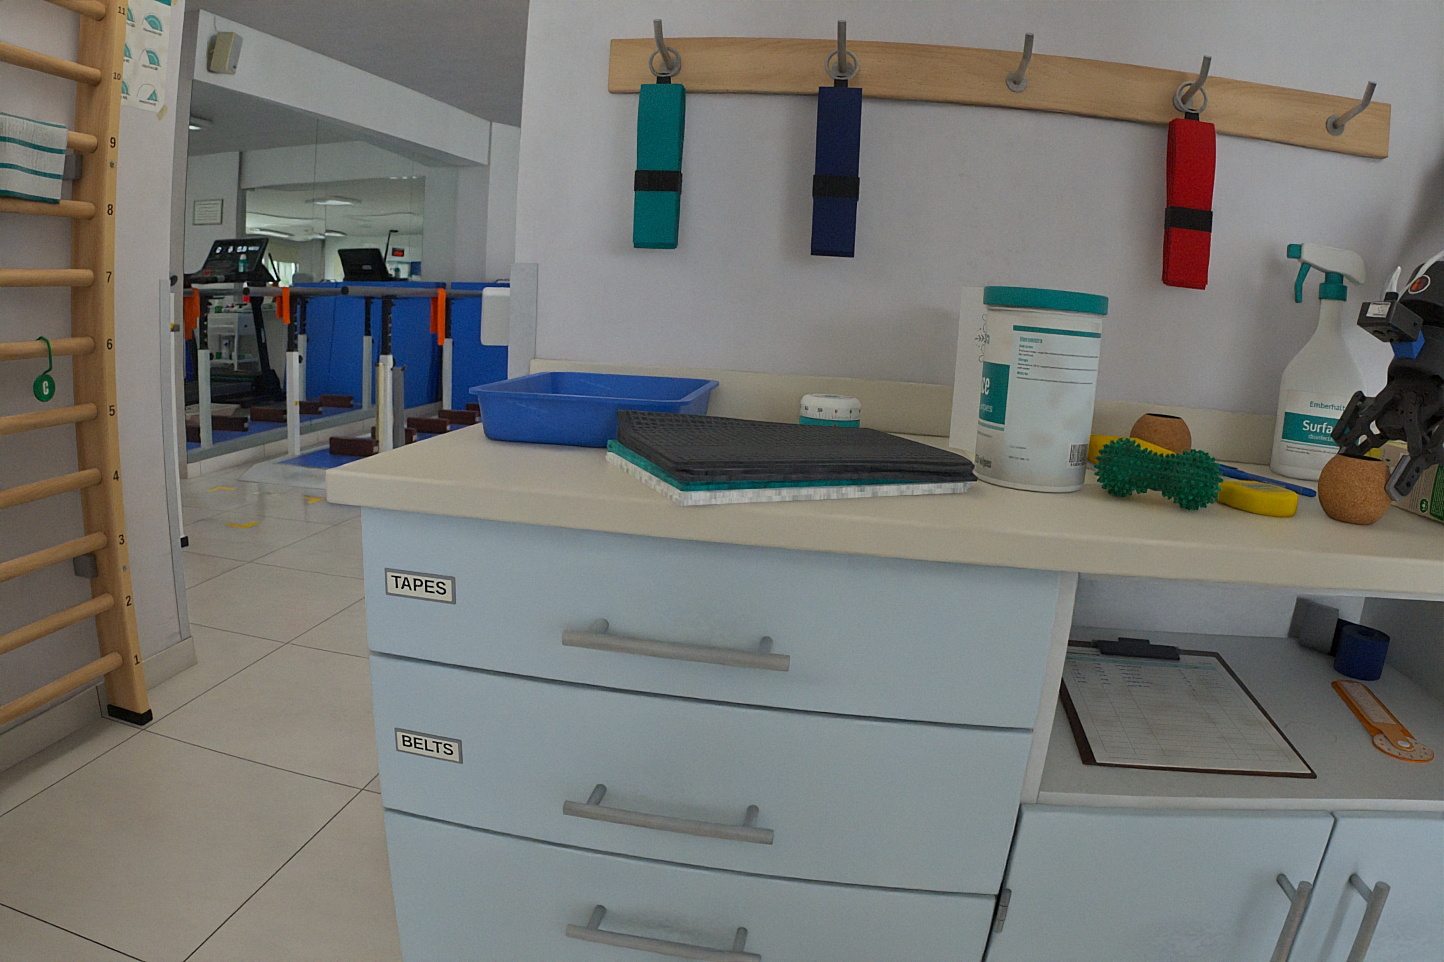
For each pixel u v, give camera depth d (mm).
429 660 729
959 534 595
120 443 1791
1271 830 617
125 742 1647
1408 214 901
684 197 1065
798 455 677
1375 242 917
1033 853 656
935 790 660
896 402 1045
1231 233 954
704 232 1069
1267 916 631
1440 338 631
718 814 696
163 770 1568
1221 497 713
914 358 1053
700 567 660
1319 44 886
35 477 1541
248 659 2159
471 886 756
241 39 3934
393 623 717
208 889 1237
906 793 665
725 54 1008
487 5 4067
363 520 704
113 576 1664
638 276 1093
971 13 963
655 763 697
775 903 704
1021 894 665
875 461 677
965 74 964
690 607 667
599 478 693
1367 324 652
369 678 2129
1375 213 910
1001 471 739
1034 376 709
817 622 652
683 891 717
